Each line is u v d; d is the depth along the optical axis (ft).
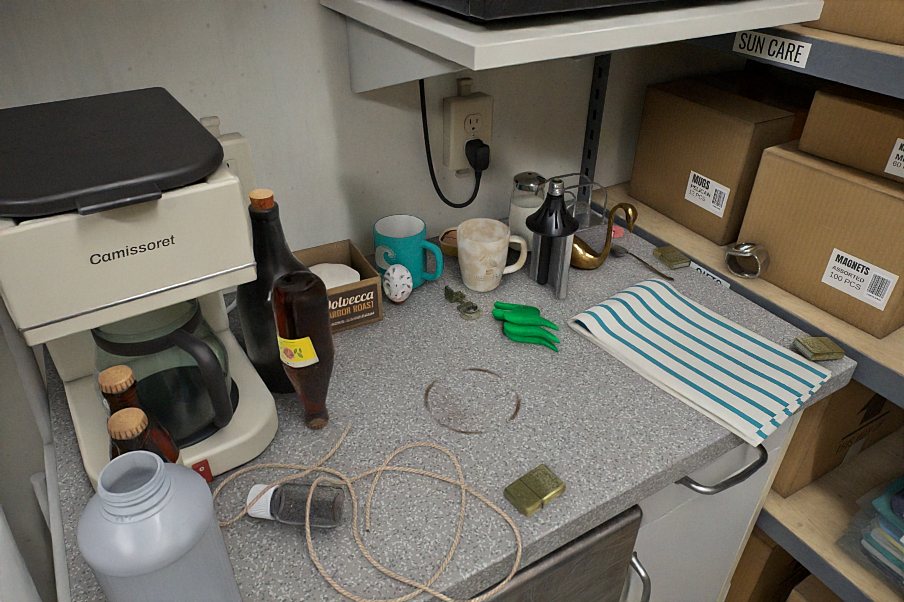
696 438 2.477
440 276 3.438
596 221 3.963
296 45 2.876
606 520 2.309
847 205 2.895
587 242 3.766
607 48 2.109
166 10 2.552
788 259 3.216
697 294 3.317
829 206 2.966
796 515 3.604
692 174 3.702
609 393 2.684
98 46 2.494
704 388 2.677
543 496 2.188
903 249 2.750
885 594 3.215
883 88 2.505
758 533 3.966
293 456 2.381
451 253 3.610
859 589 3.243
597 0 2.092
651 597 3.369
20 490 3.237
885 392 2.838
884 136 2.804
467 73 3.398
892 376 2.791
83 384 2.484
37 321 1.706
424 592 1.940
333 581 1.950
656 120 3.841
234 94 2.841
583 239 3.796
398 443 2.440
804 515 3.605
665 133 3.807
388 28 2.288
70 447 2.407
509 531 2.121
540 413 2.582
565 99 3.829
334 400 2.633
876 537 3.259
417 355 2.880
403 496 2.235
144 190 1.657
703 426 2.530
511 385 2.720
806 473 3.652
